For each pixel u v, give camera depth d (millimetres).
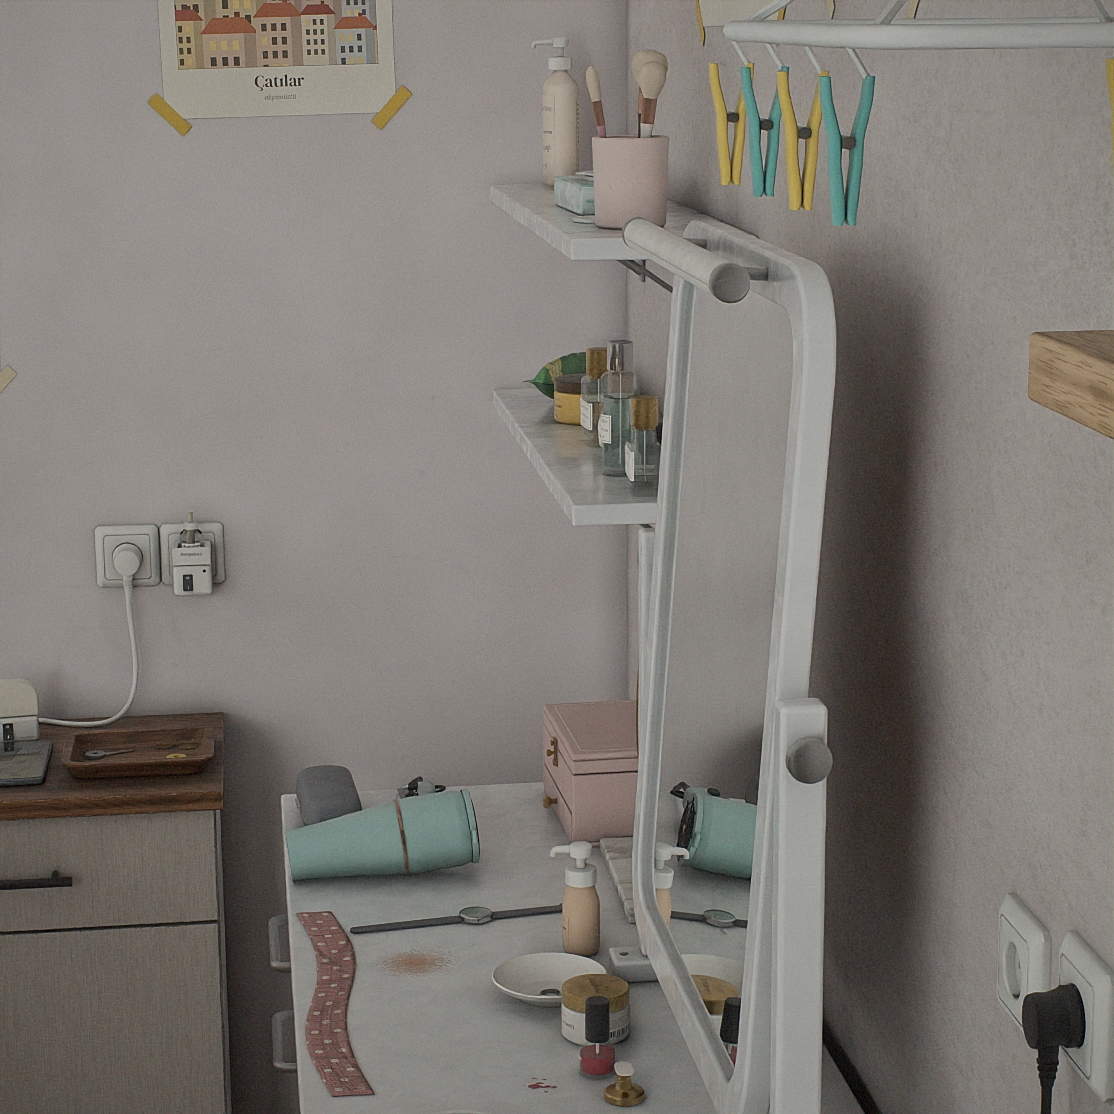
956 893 1830
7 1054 3039
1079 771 1547
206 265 3213
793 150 1088
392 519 3319
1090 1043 1510
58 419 3231
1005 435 1673
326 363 3262
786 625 1719
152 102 3158
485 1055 2179
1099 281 1480
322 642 3343
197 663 3327
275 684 3347
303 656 3344
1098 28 979
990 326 1698
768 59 2371
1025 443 1631
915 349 1889
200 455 3266
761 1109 1807
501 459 3321
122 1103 3073
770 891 1761
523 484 3333
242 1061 3459
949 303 1794
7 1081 3046
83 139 3158
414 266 3249
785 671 1726
